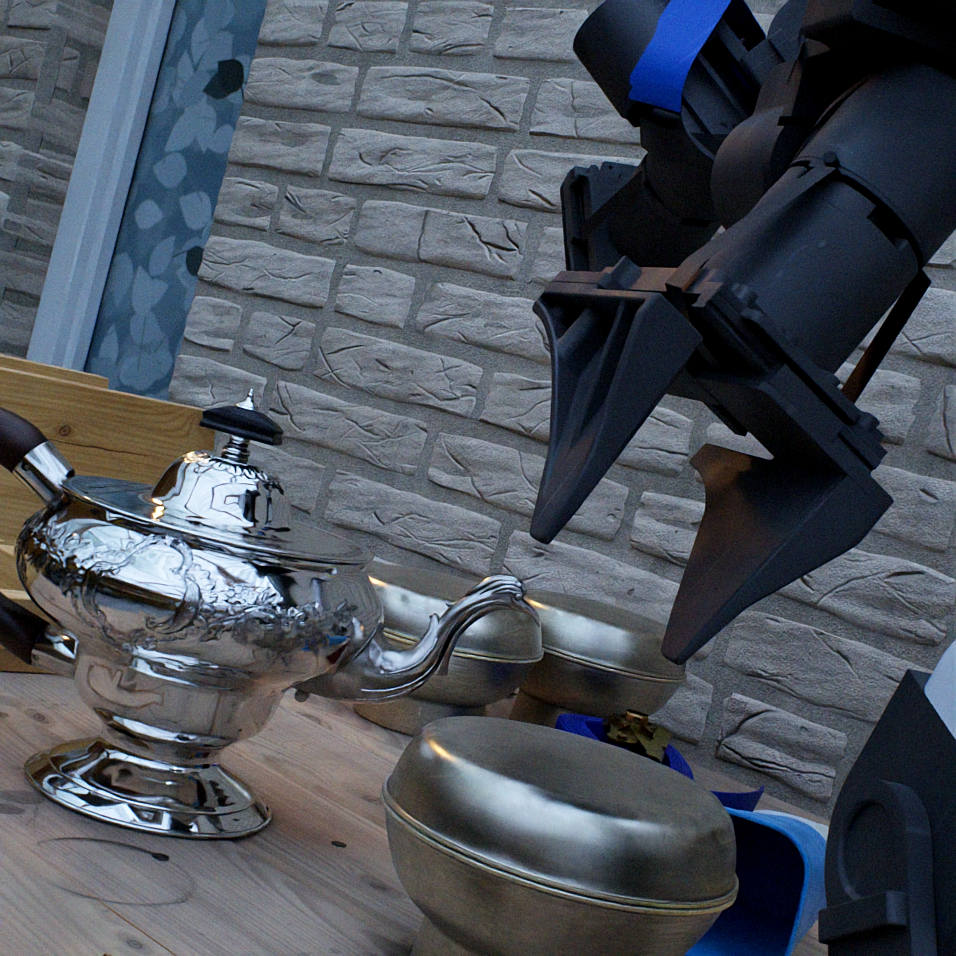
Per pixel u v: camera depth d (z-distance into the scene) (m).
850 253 0.497
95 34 1.885
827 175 0.507
